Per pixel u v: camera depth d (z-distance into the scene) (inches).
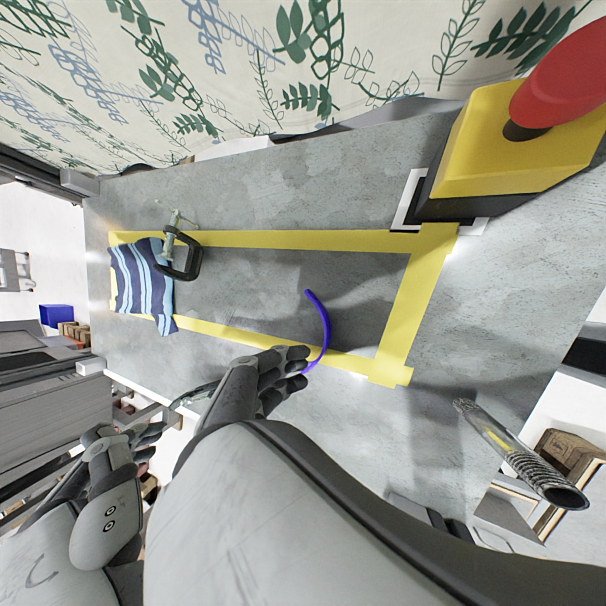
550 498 3.35
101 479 3.37
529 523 24.09
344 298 7.06
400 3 3.78
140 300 11.47
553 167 3.30
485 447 5.98
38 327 102.70
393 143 5.82
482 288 5.47
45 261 91.54
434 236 5.73
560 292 4.88
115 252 11.55
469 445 6.14
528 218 4.92
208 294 9.75
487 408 5.82
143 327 12.45
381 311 6.62
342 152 6.41
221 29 4.44
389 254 6.28
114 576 2.48
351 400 7.51
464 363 5.89
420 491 6.95
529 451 3.88
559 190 4.65
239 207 8.30
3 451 32.50
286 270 7.83
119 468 3.57
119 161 10.35
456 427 6.21
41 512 2.93
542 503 23.30
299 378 3.70
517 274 5.14
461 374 5.96
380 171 6.05
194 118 7.09
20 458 34.69
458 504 6.51
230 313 9.34
